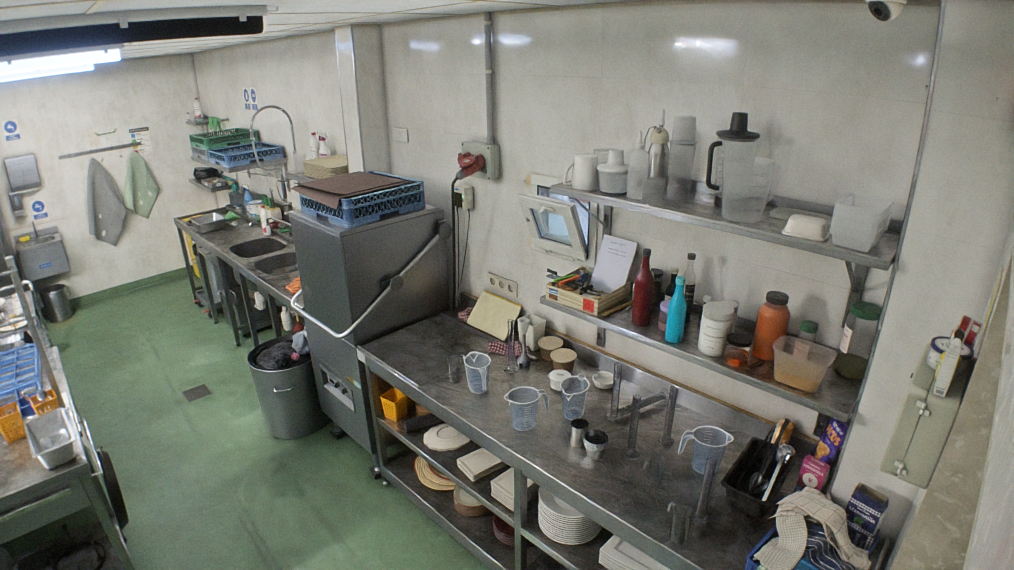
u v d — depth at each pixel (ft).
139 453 11.206
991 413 3.030
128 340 15.995
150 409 12.721
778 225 5.343
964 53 3.686
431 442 9.058
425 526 9.547
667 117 6.716
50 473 6.426
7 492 6.038
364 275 9.247
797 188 5.822
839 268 5.724
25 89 15.491
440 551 9.032
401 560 8.855
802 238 4.967
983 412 3.064
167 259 20.326
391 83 10.617
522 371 8.653
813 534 4.959
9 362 9.731
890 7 3.687
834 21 5.037
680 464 6.590
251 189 17.886
